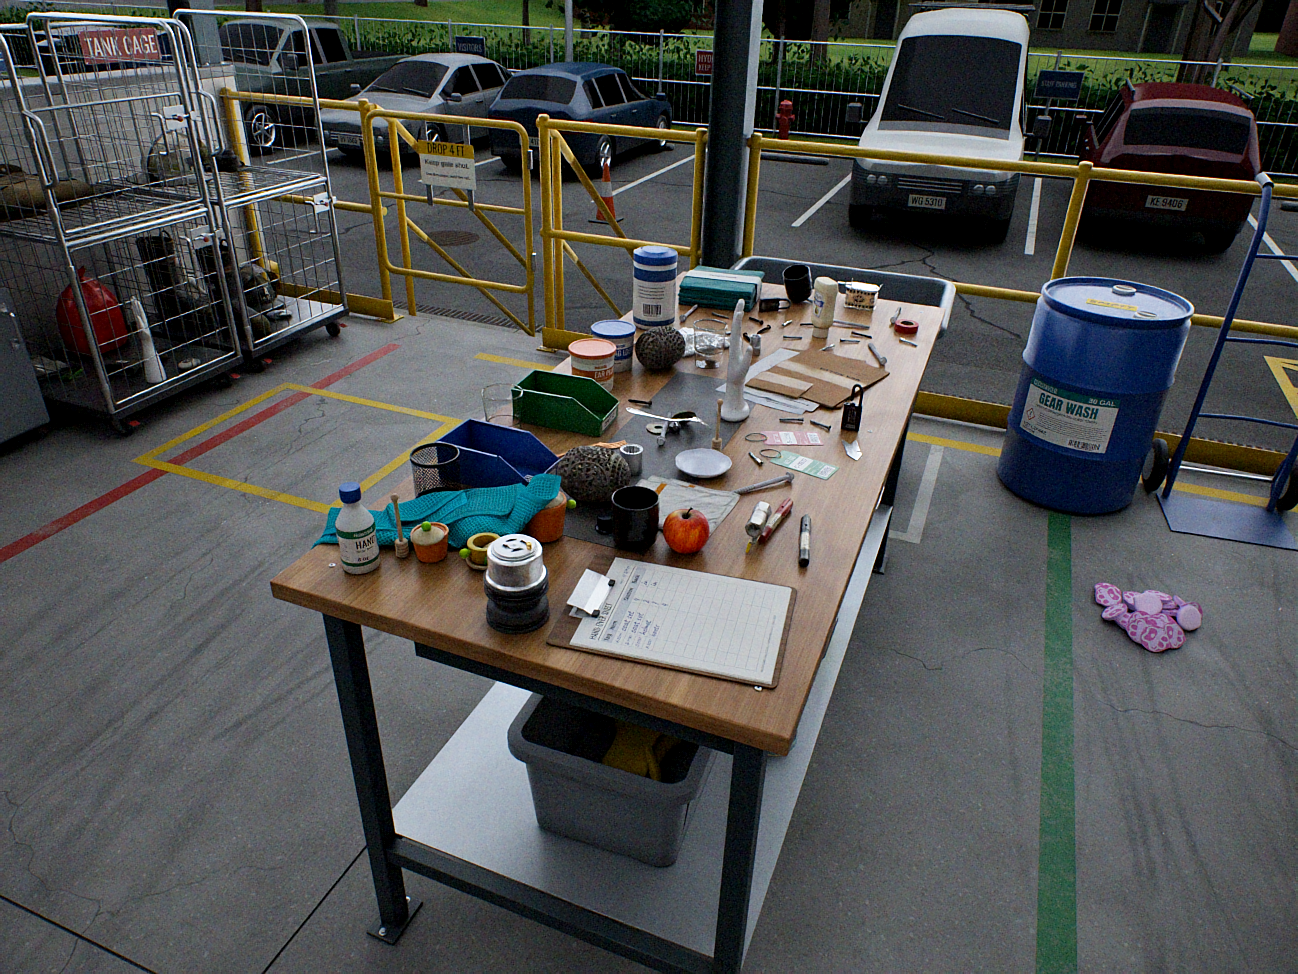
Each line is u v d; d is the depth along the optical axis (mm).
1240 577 2929
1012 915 1841
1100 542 3091
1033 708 2371
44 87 3706
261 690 2352
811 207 12715
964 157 3442
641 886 1606
